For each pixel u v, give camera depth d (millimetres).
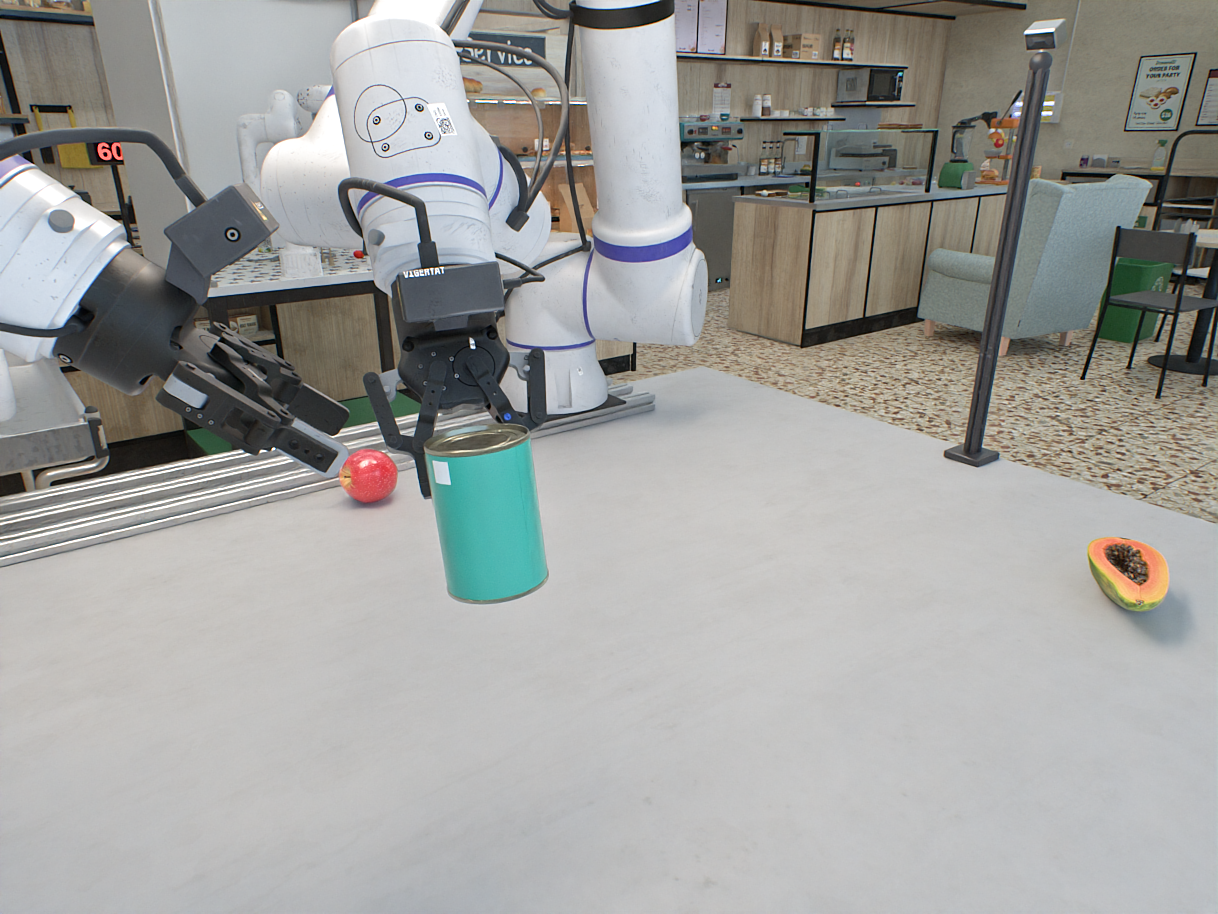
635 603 955
